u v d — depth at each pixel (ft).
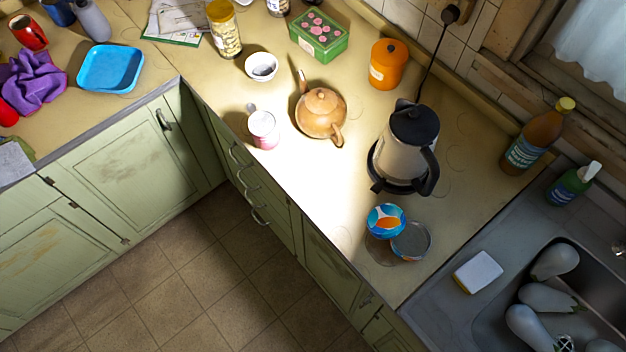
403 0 4.168
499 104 4.024
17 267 4.947
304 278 6.441
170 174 5.671
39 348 6.066
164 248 6.677
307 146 4.051
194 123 5.243
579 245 3.611
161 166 5.416
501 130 4.098
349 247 3.612
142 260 6.599
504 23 3.380
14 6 4.831
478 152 3.996
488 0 3.417
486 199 3.787
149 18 4.788
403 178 3.638
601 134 3.290
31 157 4.023
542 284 3.834
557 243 3.666
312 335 6.085
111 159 4.719
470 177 3.884
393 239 3.496
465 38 3.839
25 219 4.503
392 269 3.525
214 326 6.158
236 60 4.524
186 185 6.128
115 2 4.934
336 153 4.013
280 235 6.008
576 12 3.065
